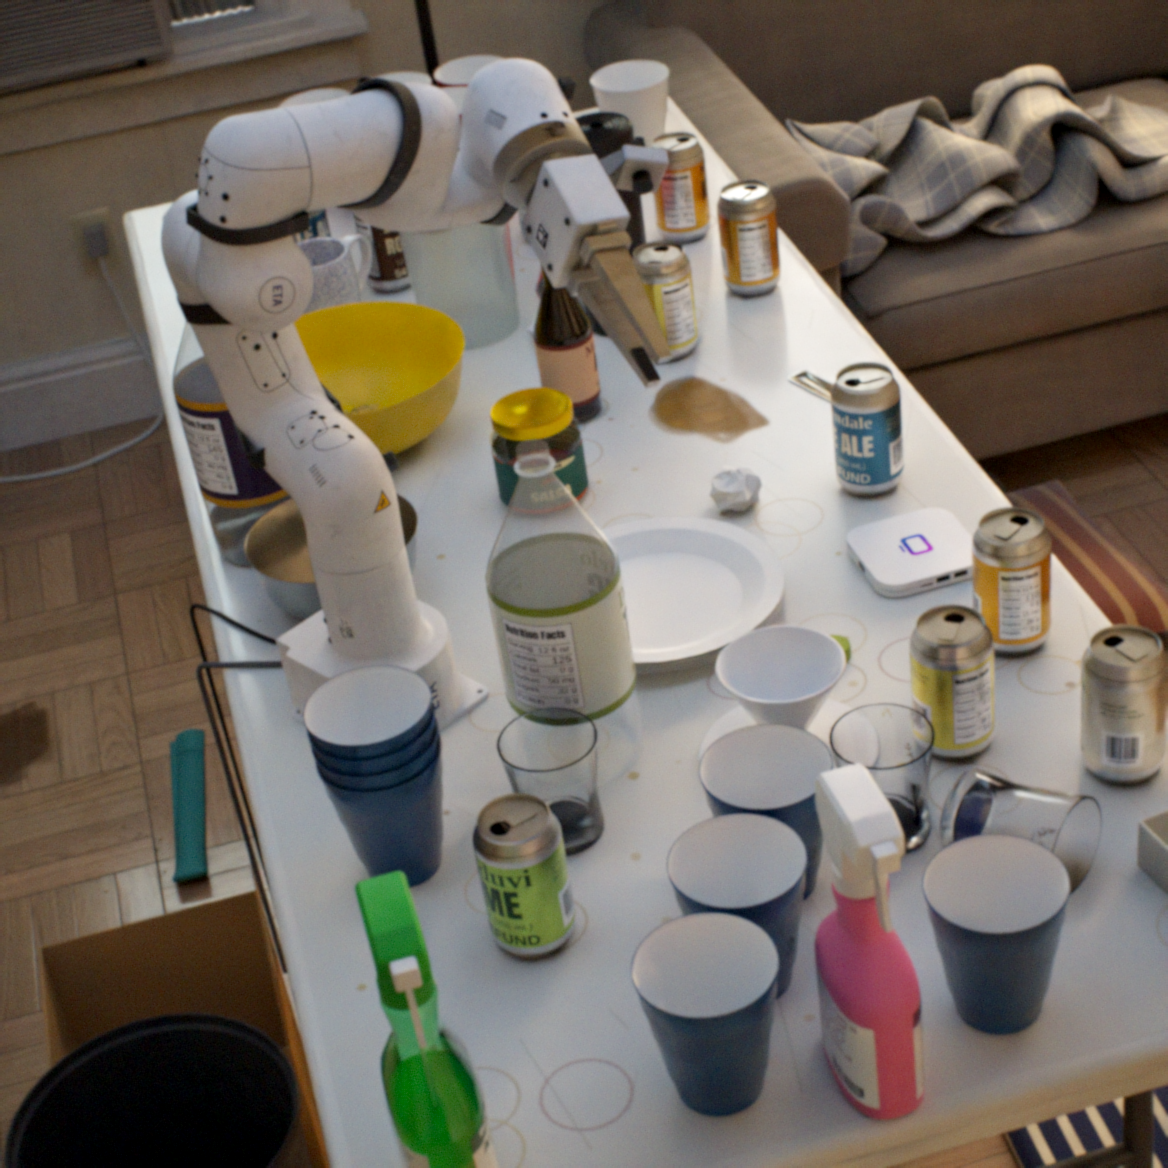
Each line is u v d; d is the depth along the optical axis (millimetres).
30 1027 2708
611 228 1623
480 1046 1580
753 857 1587
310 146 1596
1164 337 3260
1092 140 3184
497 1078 1553
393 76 2853
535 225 1673
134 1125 2214
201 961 2494
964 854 1525
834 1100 1497
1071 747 1766
